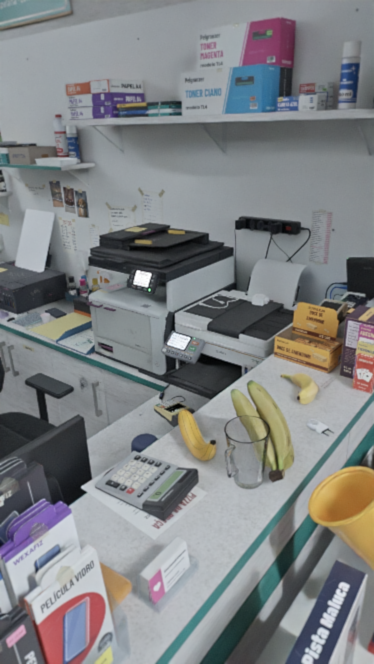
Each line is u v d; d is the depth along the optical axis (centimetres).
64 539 62.5
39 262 301.6
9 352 262.2
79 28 237.2
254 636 102.9
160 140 229.4
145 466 100.7
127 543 85.3
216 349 174.5
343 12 164.4
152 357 197.9
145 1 212.0
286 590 113.7
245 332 168.7
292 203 198.7
